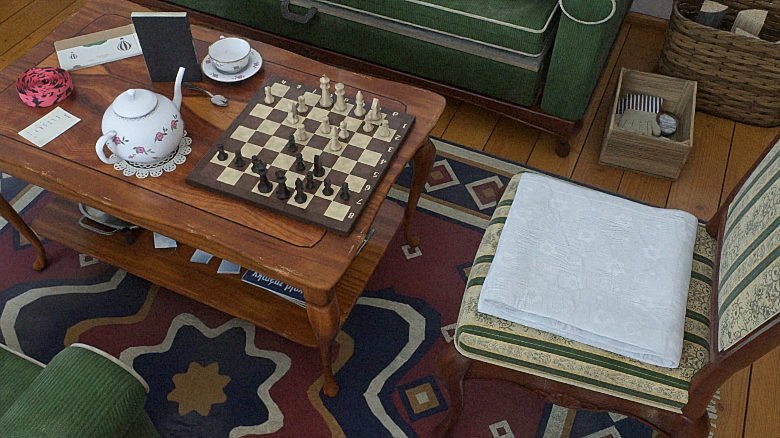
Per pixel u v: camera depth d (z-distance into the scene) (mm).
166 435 1606
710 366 1159
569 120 2099
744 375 1738
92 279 1886
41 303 1834
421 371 1721
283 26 2313
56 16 2690
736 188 1356
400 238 1994
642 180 2169
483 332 1280
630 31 2685
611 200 1447
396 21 2133
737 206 1262
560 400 1325
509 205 1476
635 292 1295
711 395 1195
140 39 1529
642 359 1227
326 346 1468
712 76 2262
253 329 1791
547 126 2141
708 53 2206
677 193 2135
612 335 1219
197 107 1564
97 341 1763
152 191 1396
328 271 1275
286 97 1567
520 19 1950
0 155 1456
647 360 1225
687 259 1343
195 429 1616
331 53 2304
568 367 1254
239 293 1664
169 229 1431
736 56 2178
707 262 1387
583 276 1319
